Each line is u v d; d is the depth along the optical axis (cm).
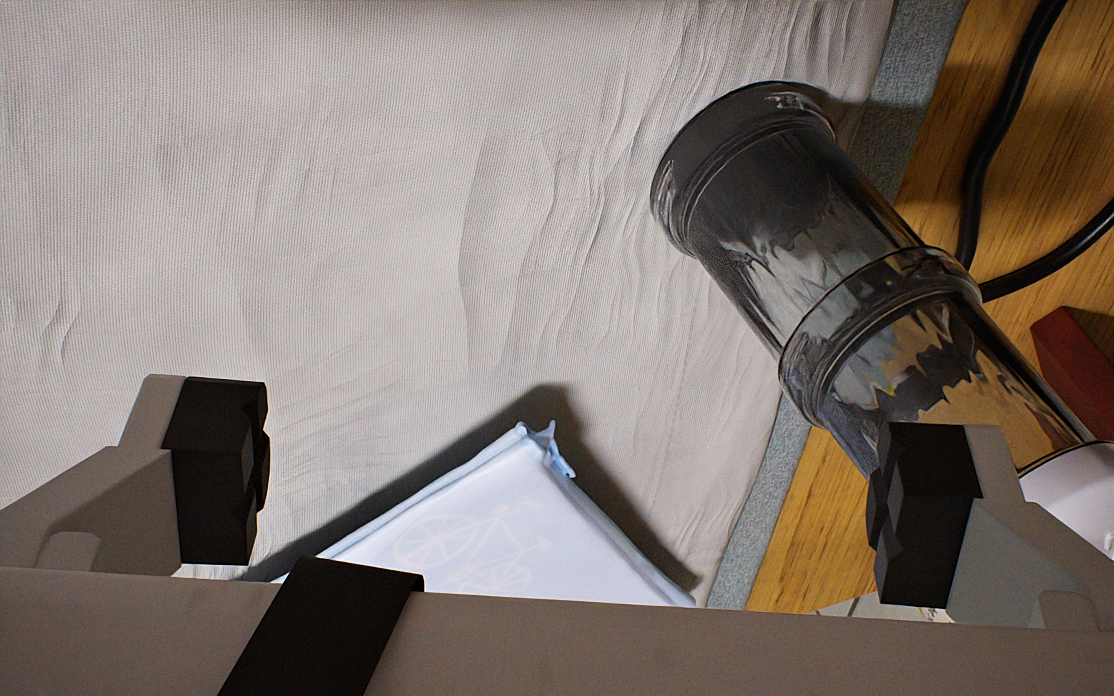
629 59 44.2
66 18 36.2
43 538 18.3
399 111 42.1
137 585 16.7
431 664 16.0
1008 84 55.2
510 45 42.1
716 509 62.9
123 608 16.4
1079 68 56.8
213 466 20.1
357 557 50.8
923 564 20.7
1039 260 64.4
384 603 16.5
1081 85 57.6
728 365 56.3
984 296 63.6
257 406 20.9
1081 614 18.3
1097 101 58.7
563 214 47.5
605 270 50.1
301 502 52.0
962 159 57.8
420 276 46.8
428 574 53.3
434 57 41.3
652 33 43.8
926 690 16.1
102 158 39.3
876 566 21.4
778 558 73.3
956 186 58.8
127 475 19.4
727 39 45.2
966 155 57.7
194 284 43.4
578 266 49.4
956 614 20.9
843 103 49.0
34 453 45.4
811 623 16.9
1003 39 54.0
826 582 77.0
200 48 38.2
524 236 47.5
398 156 43.2
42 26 36.1
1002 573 19.9
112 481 19.2
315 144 41.7
